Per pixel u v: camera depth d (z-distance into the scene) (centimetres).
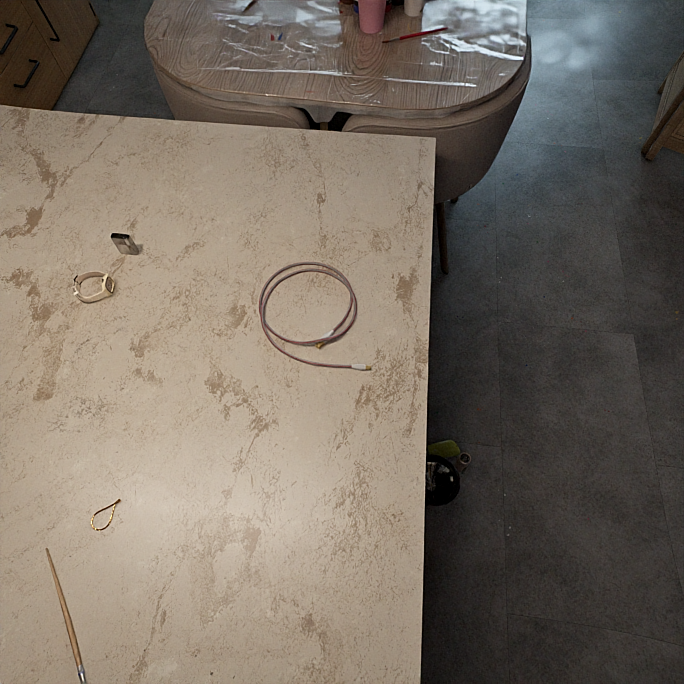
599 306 189.4
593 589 145.4
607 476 160.2
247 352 98.4
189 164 122.2
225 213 115.0
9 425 91.9
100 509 84.9
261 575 80.0
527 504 156.4
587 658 138.0
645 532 152.4
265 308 103.1
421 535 82.6
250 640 75.9
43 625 77.4
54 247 110.7
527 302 190.5
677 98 204.2
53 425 91.8
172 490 86.3
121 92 248.3
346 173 120.5
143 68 256.7
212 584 79.5
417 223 113.2
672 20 267.5
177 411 92.9
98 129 128.0
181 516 84.3
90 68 256.6
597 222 208.1
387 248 110.1
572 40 264.2
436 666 137.0
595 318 187.0
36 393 94.8
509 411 170.4
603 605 143.6
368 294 104.5
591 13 273.8
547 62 256.4
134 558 81.4
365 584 79.3
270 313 102.5
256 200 116.8
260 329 100.8
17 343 99.7
